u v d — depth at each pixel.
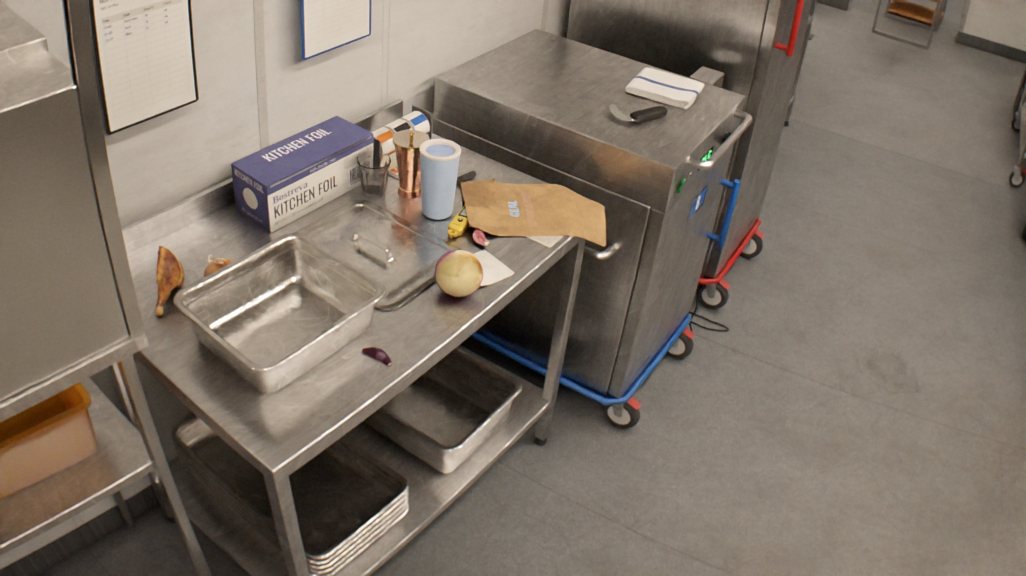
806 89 4.722
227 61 1.662
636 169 1.906
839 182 3.674
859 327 2.639
